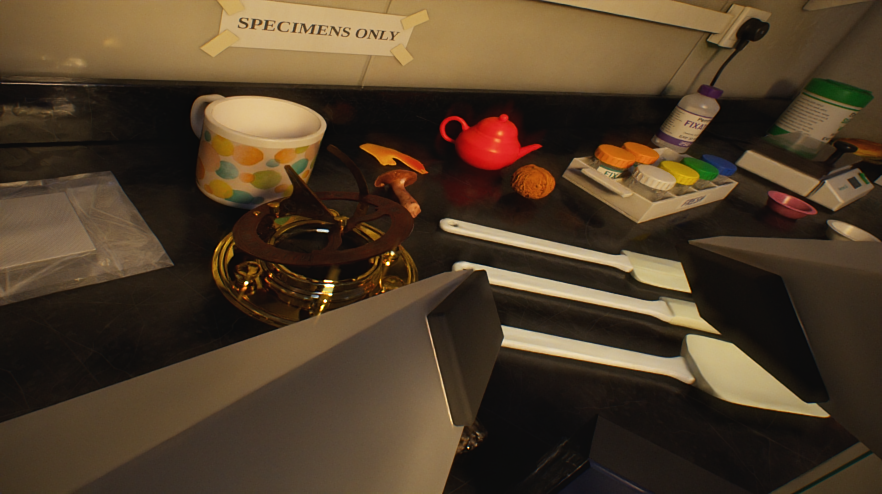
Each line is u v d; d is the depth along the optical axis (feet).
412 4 1.711
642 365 1.082
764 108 3.860
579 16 2.174
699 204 2.050
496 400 0.941
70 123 1.349
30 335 0.837
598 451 0.635
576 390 1.009
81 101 1.325
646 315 1.294
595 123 2.723
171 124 1.498
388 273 1.100
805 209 2.198
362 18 1.645
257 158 1.174
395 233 0.985
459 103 2.070
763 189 2.453
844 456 0.740
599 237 1.617
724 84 3.358
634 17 2.273
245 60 1.547
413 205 1.437
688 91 3.160
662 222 1.832
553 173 2.009
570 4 2.006
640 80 2.780
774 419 1.063
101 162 1.341
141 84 1.381
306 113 1.369
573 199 1.832
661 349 1.186
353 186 1.544
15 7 1.171
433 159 1.860
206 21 1.410
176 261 1.075
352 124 1.856
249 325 0.966
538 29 2.101
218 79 1.544
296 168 1.246
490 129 1.787
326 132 1.820
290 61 1.626
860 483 0.714
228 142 1.157
